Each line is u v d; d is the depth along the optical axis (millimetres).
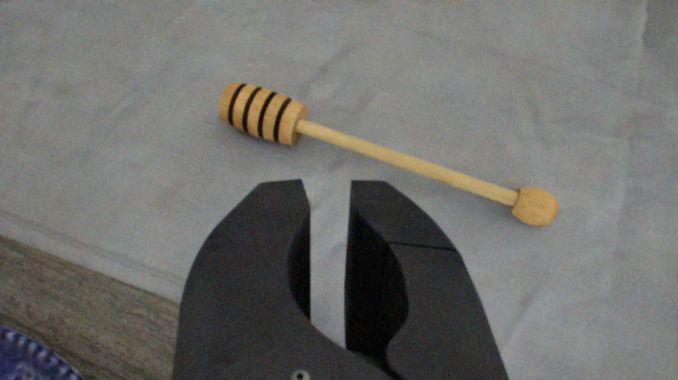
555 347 205
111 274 229
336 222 236
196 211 241
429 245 115
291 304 97
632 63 271
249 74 279
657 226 227
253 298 98
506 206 235
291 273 121
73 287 227
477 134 254
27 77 286
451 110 262
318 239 232
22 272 232
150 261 230
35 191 251
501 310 213
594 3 293
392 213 131
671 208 231
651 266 219
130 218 241
